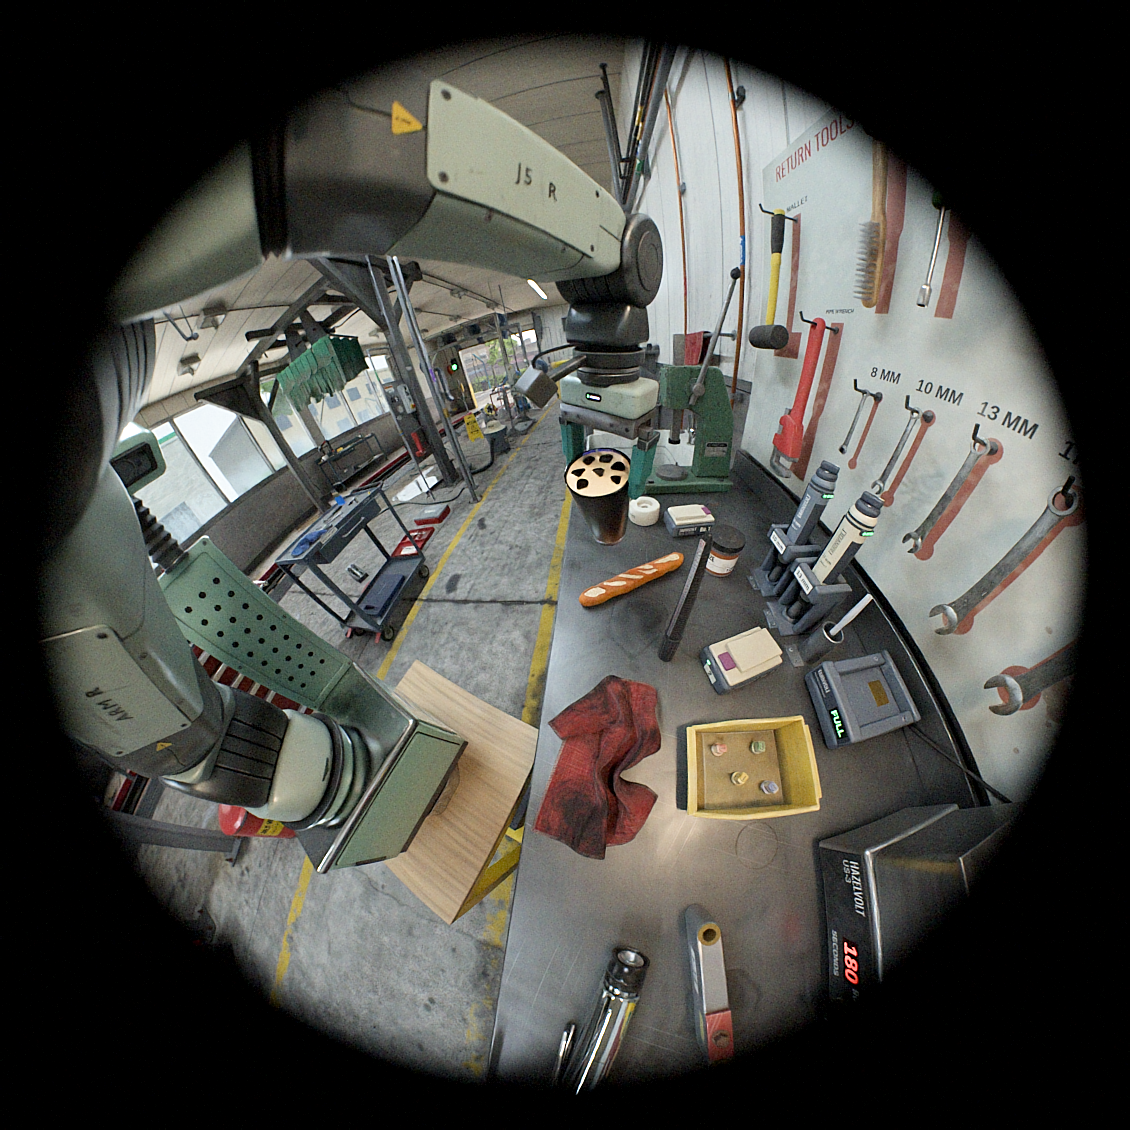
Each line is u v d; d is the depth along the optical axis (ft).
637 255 0.346
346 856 0.511
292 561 3.254
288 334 6.481
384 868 1.926
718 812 0.598
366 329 13.730
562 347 0.542
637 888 0.527
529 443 14.147
